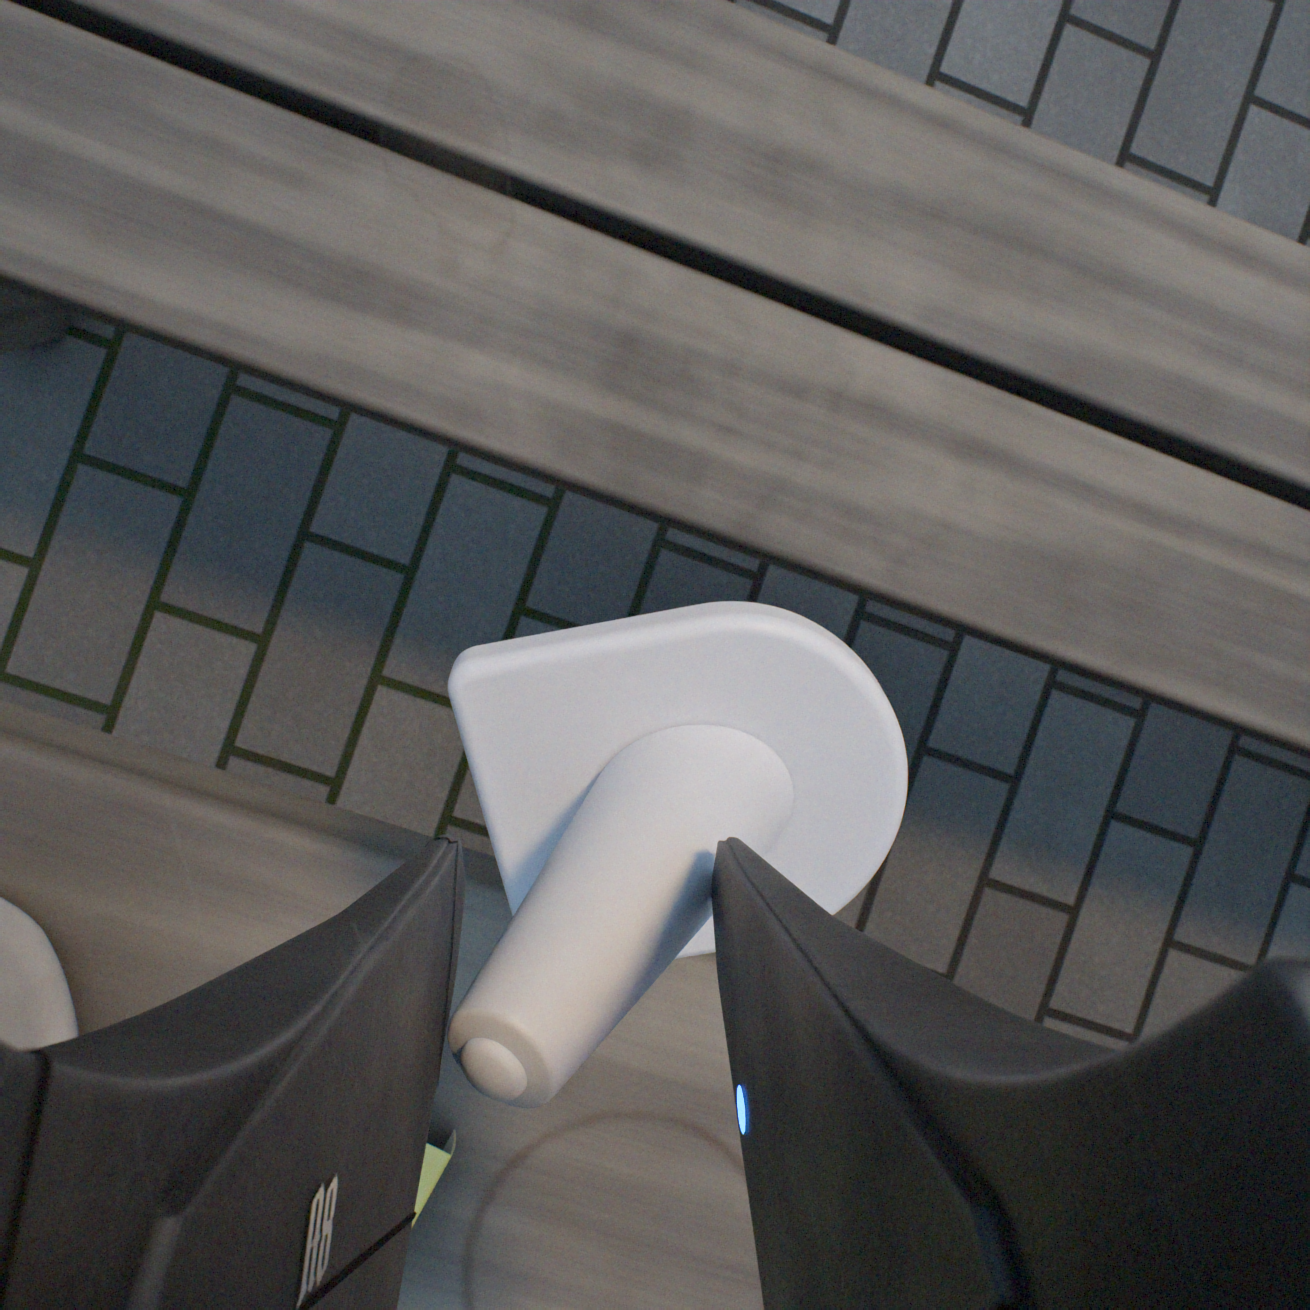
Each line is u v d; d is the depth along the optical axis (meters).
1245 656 0.594
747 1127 0.122
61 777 0.239
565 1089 0.254
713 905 0.147
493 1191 0.252
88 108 0.519
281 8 0.528
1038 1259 0.051
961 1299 0.058
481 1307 0.253
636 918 0.137
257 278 0.530
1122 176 0.579
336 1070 0.083
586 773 0.167
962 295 0.571
